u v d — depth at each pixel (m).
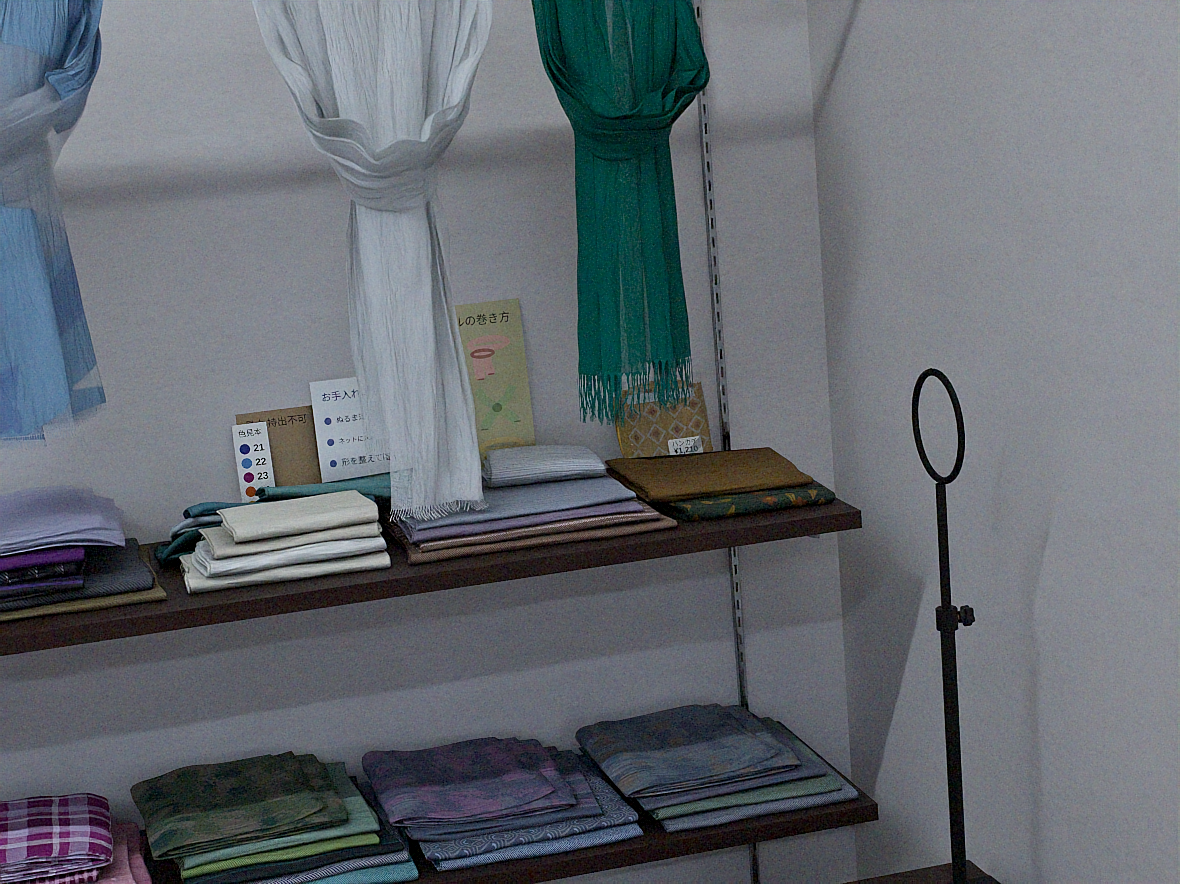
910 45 2.579
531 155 2.816
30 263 2.394
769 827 2.673
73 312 2.467
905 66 2.601
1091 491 2.285
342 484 2.677
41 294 2.403
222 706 2.833
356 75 2.441
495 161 2.804
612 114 2.522
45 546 2.498
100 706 2.789
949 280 2.558
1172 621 2.157
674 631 2.986
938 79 2.516
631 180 2.563
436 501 2.592
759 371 2.953
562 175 2.831
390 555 2.596
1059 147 2.255
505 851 2.619
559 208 2.838
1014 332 2.411
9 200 2.372
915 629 2.798
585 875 3.014
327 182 2.751
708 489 2.680
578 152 2.576
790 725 3.058
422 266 2.514
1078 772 2.400
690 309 2.911
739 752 2.781
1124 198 2.139
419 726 2.910
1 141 2.340
